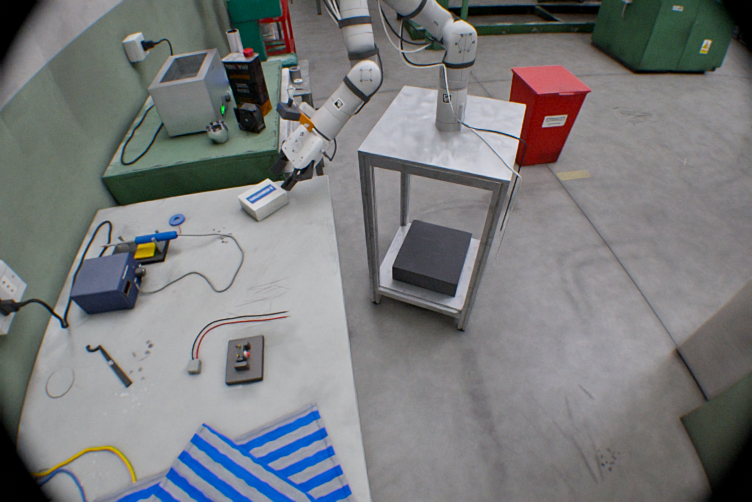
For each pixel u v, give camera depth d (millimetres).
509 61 3747
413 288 1690
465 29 958
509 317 1738
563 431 1380
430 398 1499
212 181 1124
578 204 2247
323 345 709
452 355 1622
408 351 1642
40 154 790
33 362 684
